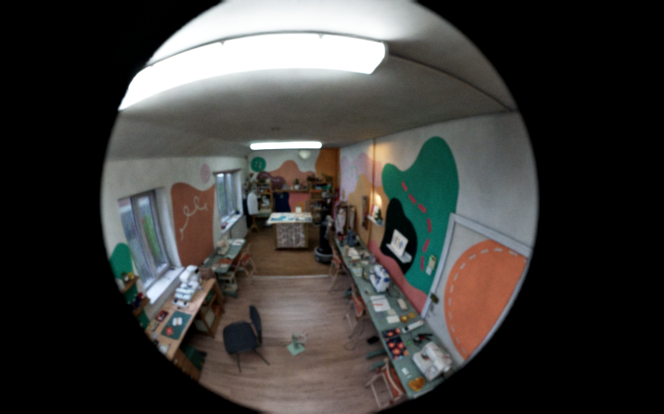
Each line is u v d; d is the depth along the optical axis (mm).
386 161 2889
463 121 1196
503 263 815
